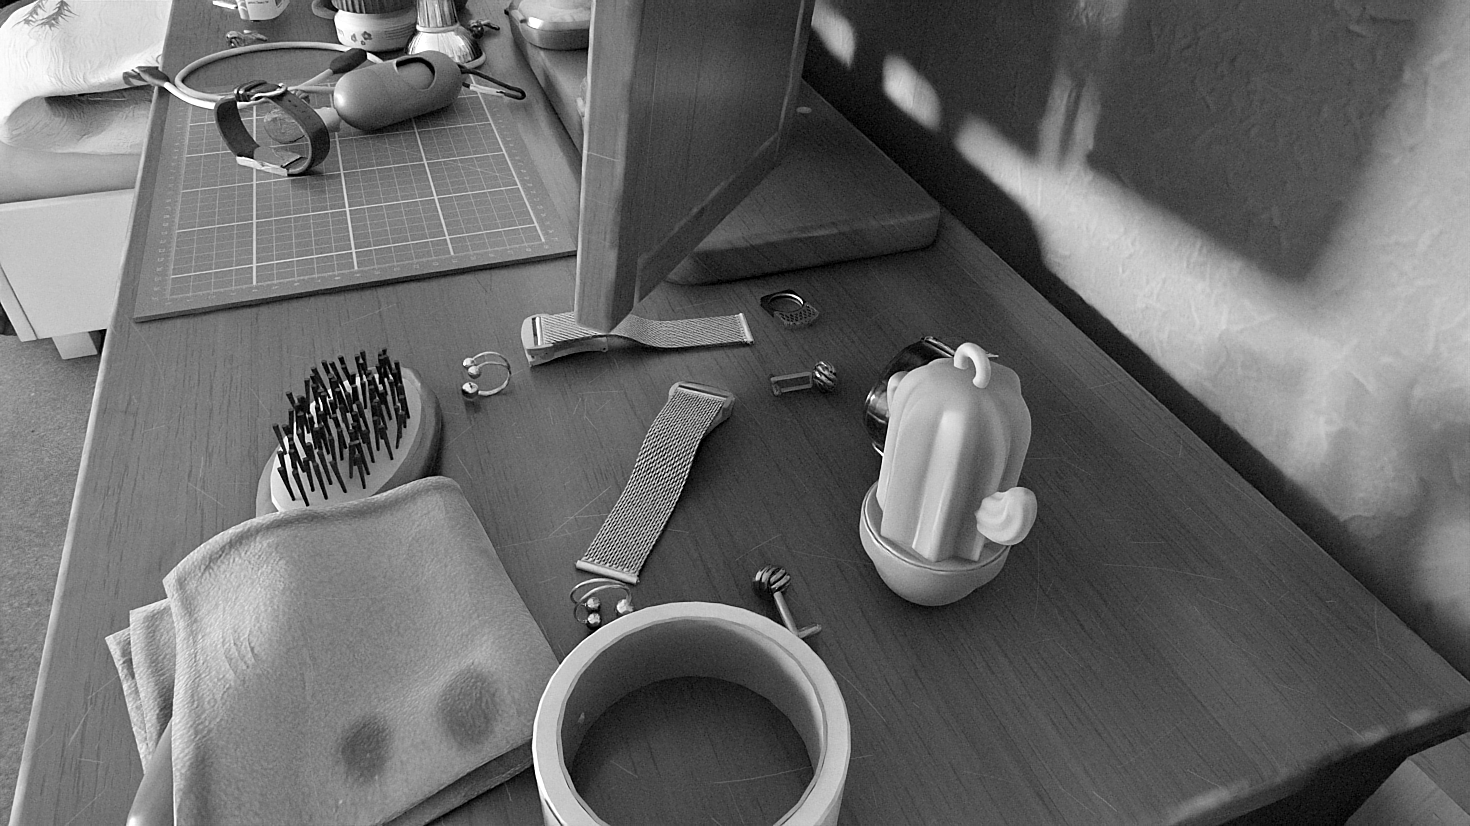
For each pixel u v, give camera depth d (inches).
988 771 12.21
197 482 15.65
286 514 13.46
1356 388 15.26
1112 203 19.56
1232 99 16.36
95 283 66.14
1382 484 15.17
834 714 11.40
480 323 19.33
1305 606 14.44
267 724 11.33
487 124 26.32
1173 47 17.32
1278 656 13.72
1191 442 17.25
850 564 14.78
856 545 15.08
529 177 24.01
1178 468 16.71
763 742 12.41
